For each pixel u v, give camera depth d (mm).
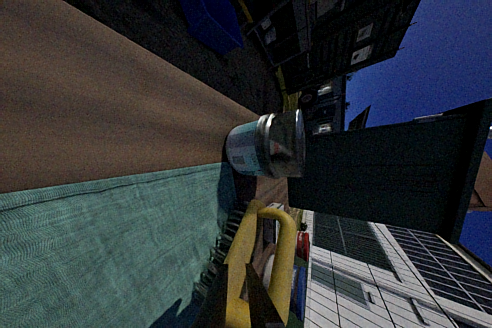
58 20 56
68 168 58
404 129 465
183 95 108
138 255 80
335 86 7949
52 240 54
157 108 90
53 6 55
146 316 83
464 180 402
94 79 65
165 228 94
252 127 133
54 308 54
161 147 93
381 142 508
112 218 70
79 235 60
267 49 2267
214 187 139
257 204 153
